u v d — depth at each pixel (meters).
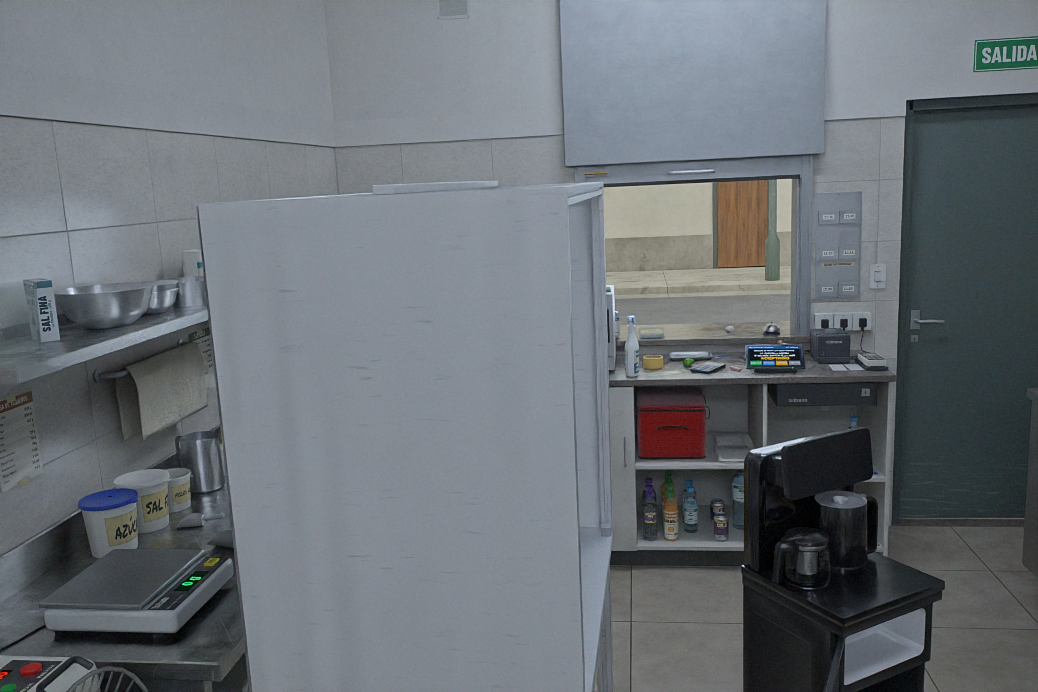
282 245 1.442
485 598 1.506
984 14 3.938
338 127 4.405
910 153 4.123
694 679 3.178
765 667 2.244
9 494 2.099
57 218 2.296
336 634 1.566
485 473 1.464
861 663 2.143
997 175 4.149
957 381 4.349
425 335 1.435
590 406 2.390
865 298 4.244
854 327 4.237
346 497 1.508
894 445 4.388
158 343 2.767
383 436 1.480
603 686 2.487
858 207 4.166
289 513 1.535
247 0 3.441
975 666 3.174
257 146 3.528
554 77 4.226
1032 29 3.924
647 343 4.360
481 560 1.493
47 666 1.611
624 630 3.544
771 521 2.216
